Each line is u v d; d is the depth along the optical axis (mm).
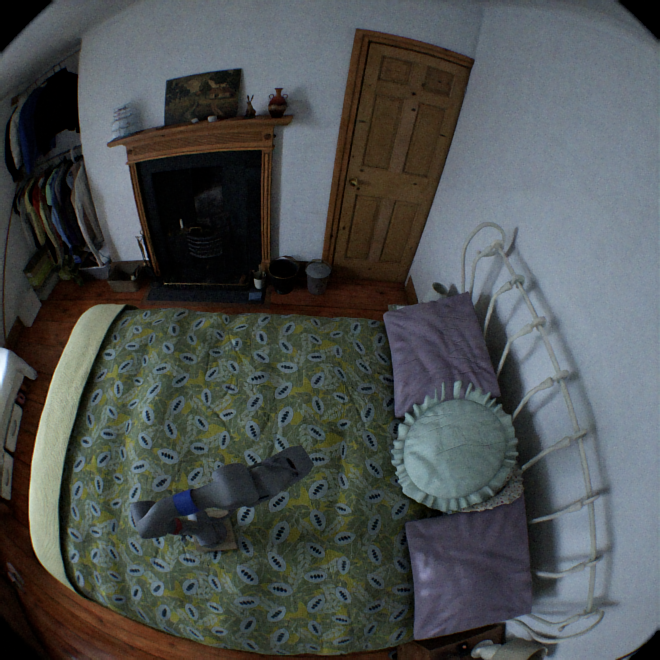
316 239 2410
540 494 880
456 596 626
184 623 576
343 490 991
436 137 1717
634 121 333
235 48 1135
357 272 2696
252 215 2176
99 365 1128
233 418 1102
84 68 800
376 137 1741
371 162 1895
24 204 1456
